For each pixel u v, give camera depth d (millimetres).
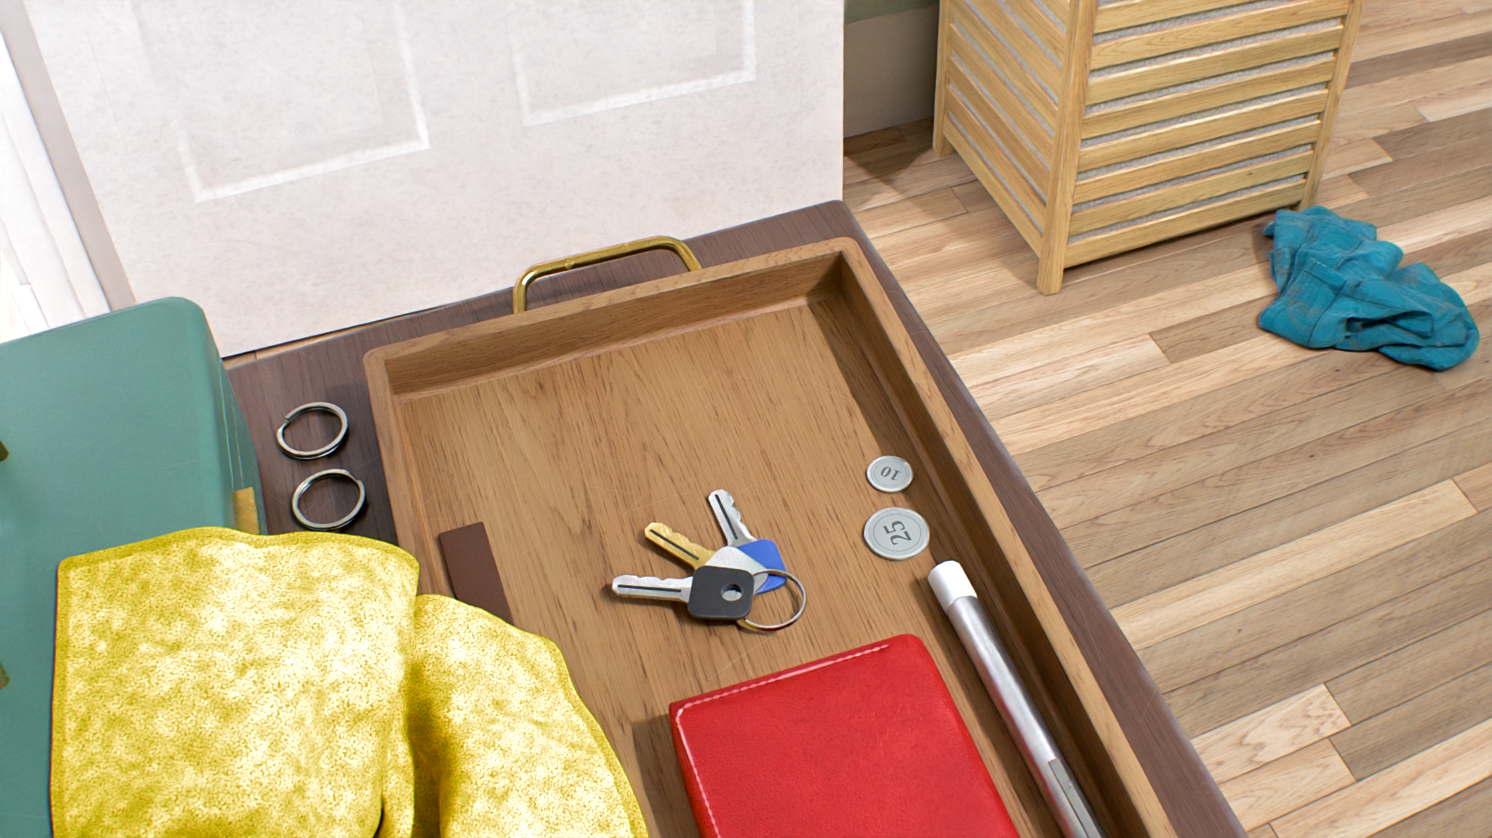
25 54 1550
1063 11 1642
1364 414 1756
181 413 518
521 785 479
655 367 636
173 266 1765
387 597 490
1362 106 2172
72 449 509
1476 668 1507
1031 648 529
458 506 589
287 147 1700
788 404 618
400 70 1678
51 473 502
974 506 554
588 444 608
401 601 495
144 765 420
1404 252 1948
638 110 1803
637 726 520
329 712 459
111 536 482
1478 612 1554
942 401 583
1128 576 1616
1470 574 1588
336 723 460
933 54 2095
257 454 620
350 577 485
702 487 591
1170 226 1907
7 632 456
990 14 1822
